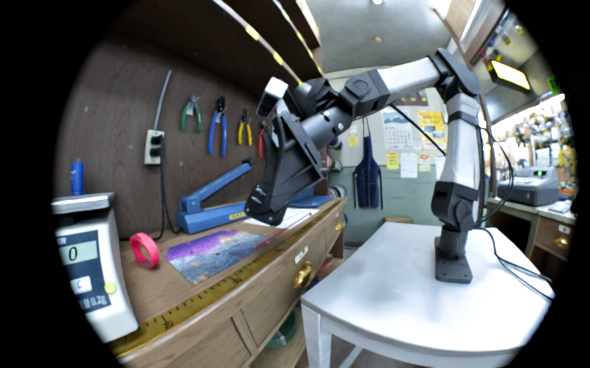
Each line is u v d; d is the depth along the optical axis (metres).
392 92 0.217
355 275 0.237
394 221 1.479
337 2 0.704
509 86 0.581
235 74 0.439
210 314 0.093
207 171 0.428
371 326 0.123
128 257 0.116
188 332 0.064
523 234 0.399
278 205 0.195
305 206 0.634
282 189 0.195
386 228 0.466
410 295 0.160
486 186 2.518
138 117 0.191
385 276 0.220
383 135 1.694
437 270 0.186
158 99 0.234
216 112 0.420
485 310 0.070
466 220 0.180
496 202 0.497
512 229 0.465
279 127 0.168
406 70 0.207
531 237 0.189
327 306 0.167
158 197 0.268
